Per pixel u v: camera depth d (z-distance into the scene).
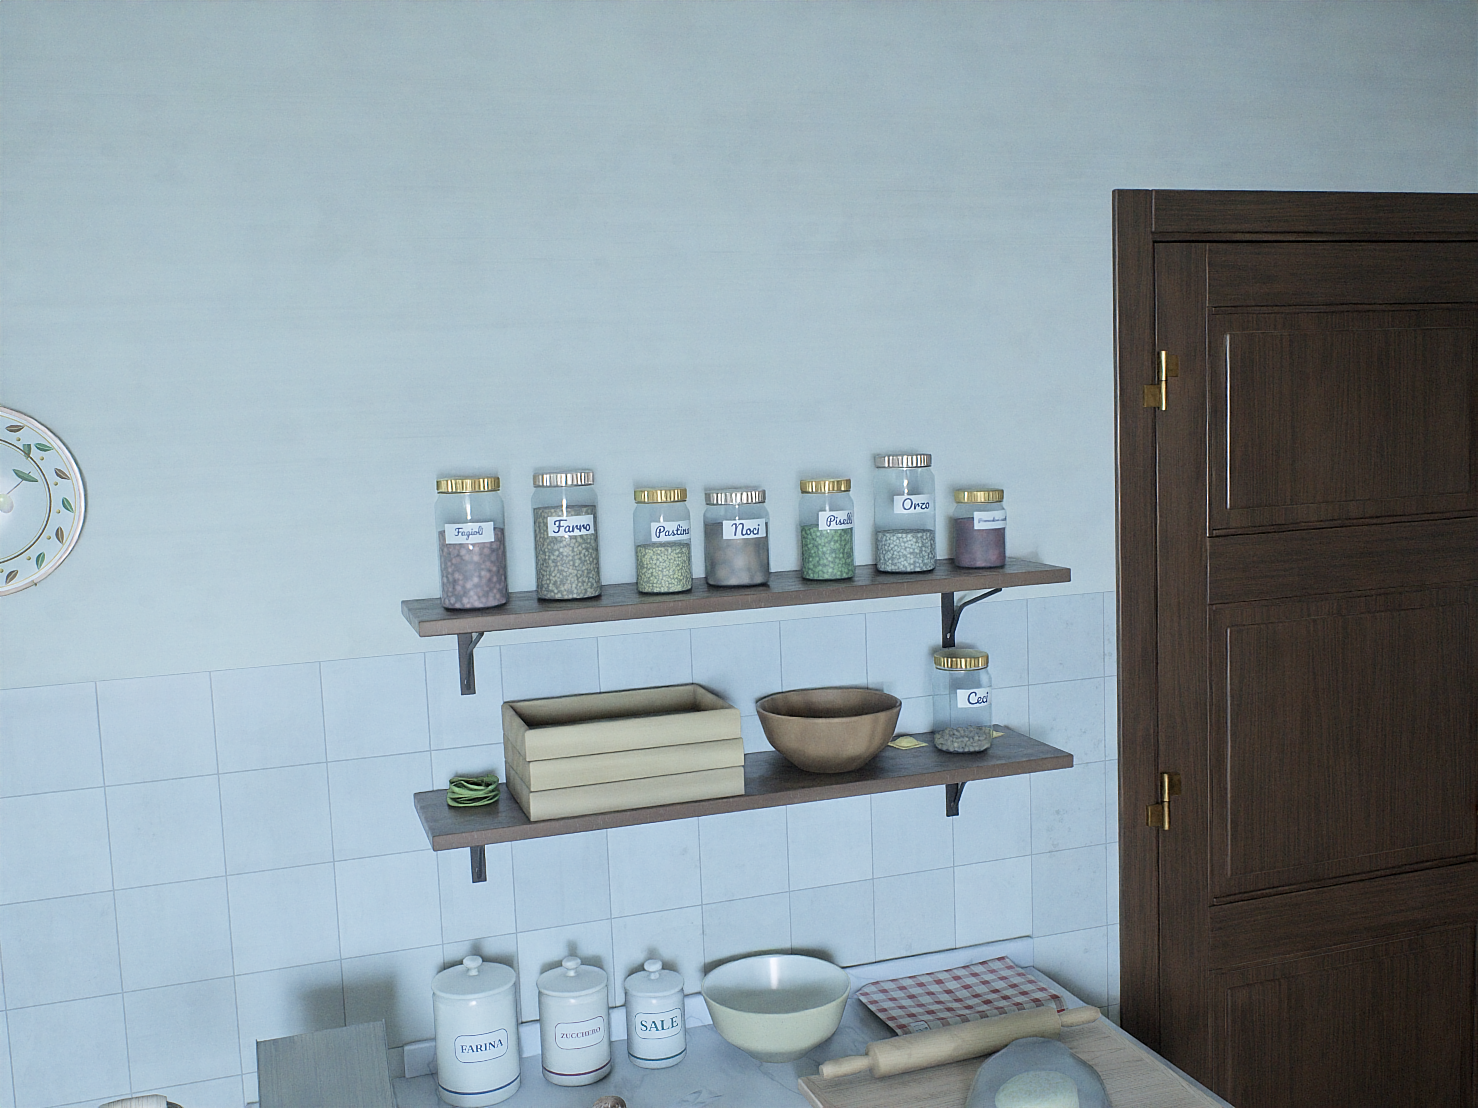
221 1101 2.090
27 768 1.968
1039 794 2.482
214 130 1.970
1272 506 2.590
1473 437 2.729
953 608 2.387
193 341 1.986
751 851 2.320
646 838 2.261
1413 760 2.744
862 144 2.271
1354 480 2.640
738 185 2.213
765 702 2.240
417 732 2.132
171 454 1.990
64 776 1.983
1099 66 2.392
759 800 2.051
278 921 2.093
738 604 2.014
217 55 1.963
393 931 2.147
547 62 2.104
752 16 2.196
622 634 2.219
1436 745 2.758
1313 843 2.685
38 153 1.904
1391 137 2.592
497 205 2.100
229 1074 2.090
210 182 1.974
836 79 2.248
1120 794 2.521
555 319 2.142
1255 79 2.490
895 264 2.307
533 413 2.144
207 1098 2.083
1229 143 2.485
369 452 2.074
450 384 2.102
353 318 2.050
